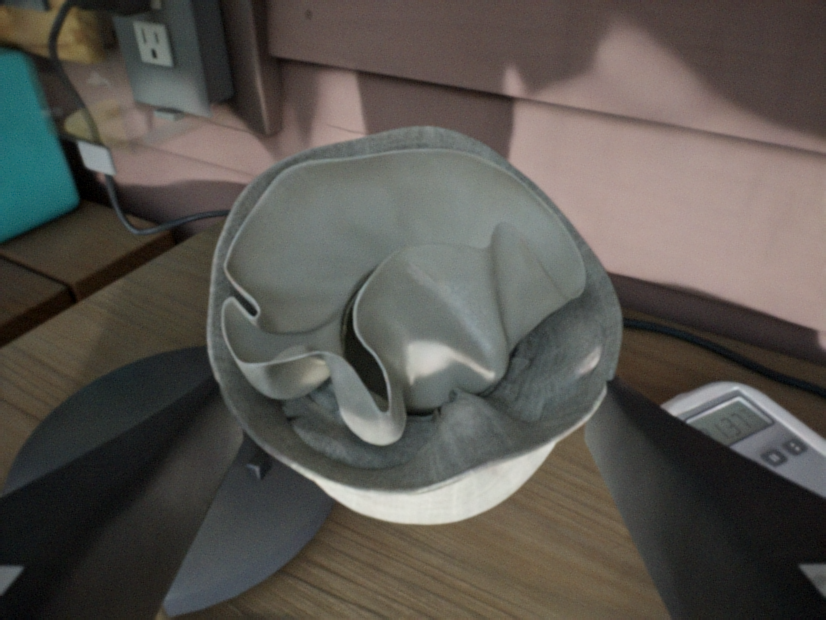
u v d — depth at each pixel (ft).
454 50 1.279
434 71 1.318
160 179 2.032
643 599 0.821
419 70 1.334
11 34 1.785
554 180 1.335
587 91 1.183
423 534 0.900
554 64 1.193
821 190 1.099
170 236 1.898
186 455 0.380
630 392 0.432
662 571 0.346
